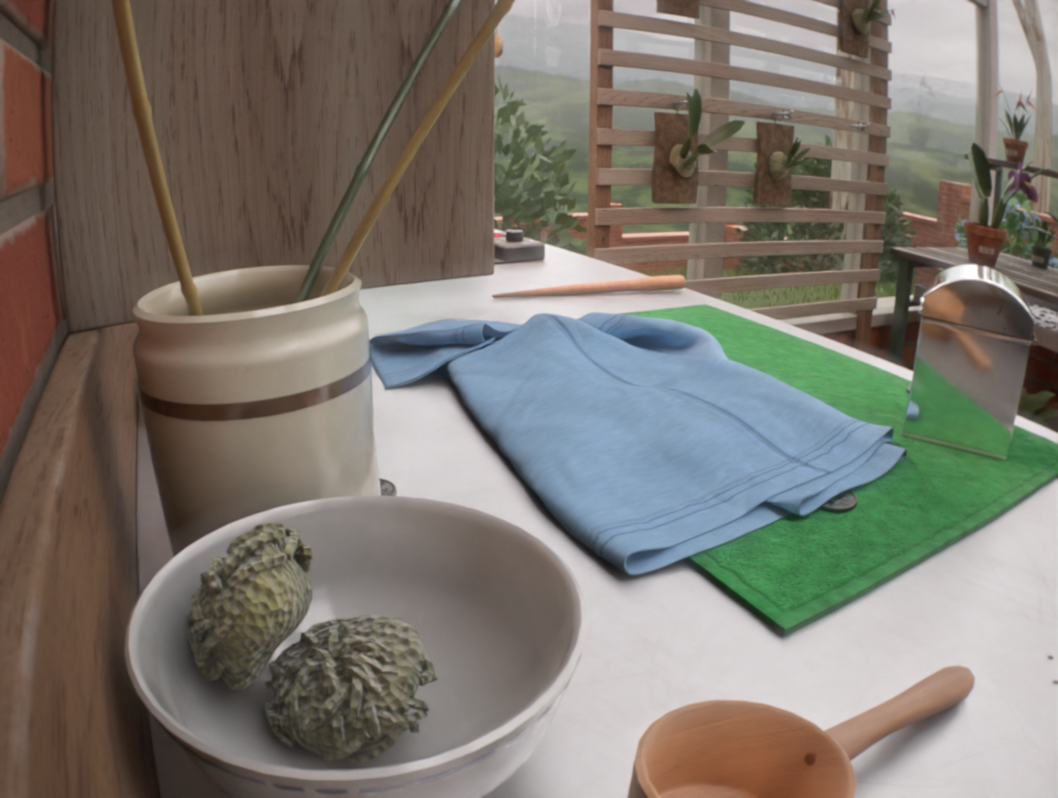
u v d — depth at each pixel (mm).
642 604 293
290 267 311
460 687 233
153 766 193
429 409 487
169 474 256
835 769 173
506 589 242
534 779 207
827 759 178
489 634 243
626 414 429
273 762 194
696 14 1420
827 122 1710
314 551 254
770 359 583
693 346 567
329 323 257
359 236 268
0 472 177
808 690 239
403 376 536
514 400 459
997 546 319
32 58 239
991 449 405
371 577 260
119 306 306
